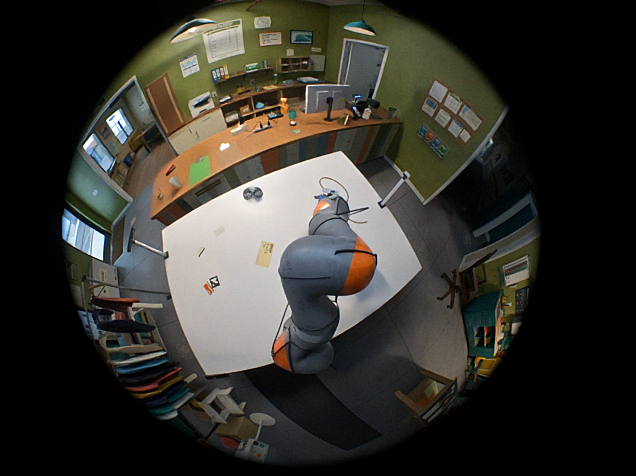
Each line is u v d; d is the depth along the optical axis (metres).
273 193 1.128
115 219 1.769
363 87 2.389
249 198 1.096
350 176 1.218
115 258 1.473
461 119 0.728
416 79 0.906
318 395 1.036
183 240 0.962
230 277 0.885
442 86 0.641
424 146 1.579
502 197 1.077
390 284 0.884
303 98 2.612
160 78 0.604
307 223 1.042
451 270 1.663
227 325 0.758
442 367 0.912
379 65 2.110
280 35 1.041
